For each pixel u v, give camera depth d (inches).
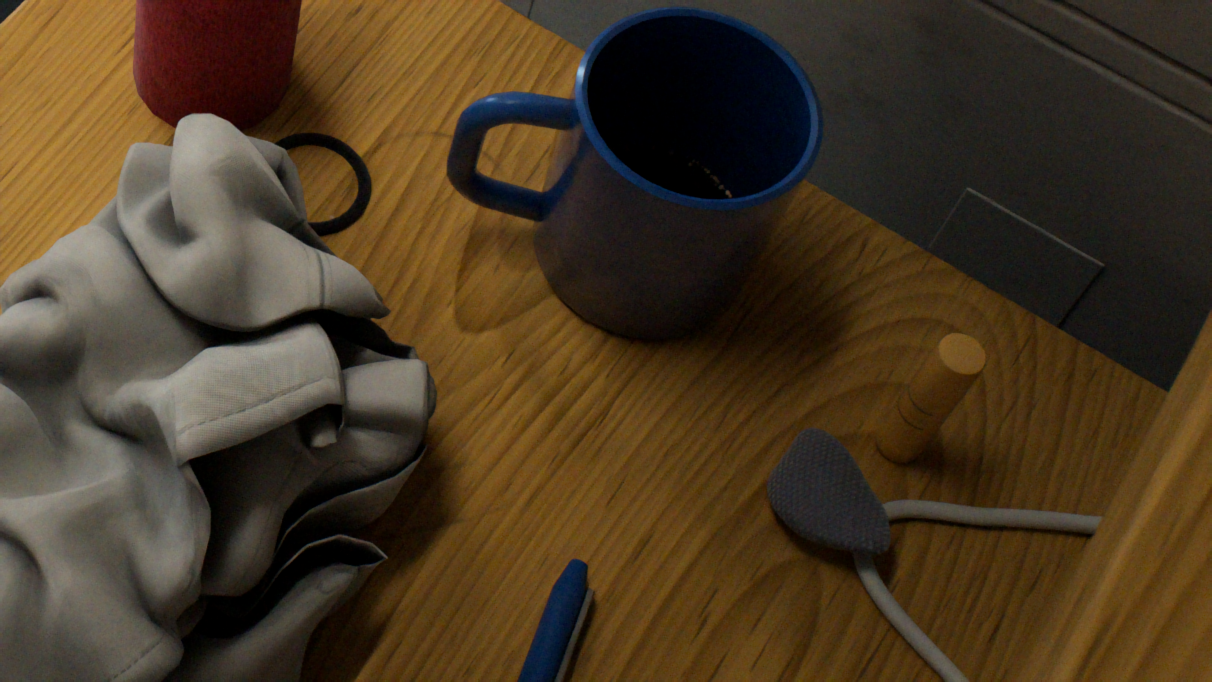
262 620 25.96
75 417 27.03
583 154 27.99
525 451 29.07
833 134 35.90
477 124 28.73
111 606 24.37
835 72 34.90
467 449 29.07
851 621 27.73
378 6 33.56
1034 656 10.87
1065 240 34.05
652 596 27.88
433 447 29.08
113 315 26.65
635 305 29.31
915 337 30.24
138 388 25.63
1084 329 35.10
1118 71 31.15
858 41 34.10
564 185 28.94
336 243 30.97
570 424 29.33
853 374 29.87
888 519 28.41
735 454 29.11
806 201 31.56
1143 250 33.11
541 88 32.69
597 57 28.58
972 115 33.56
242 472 25.46
